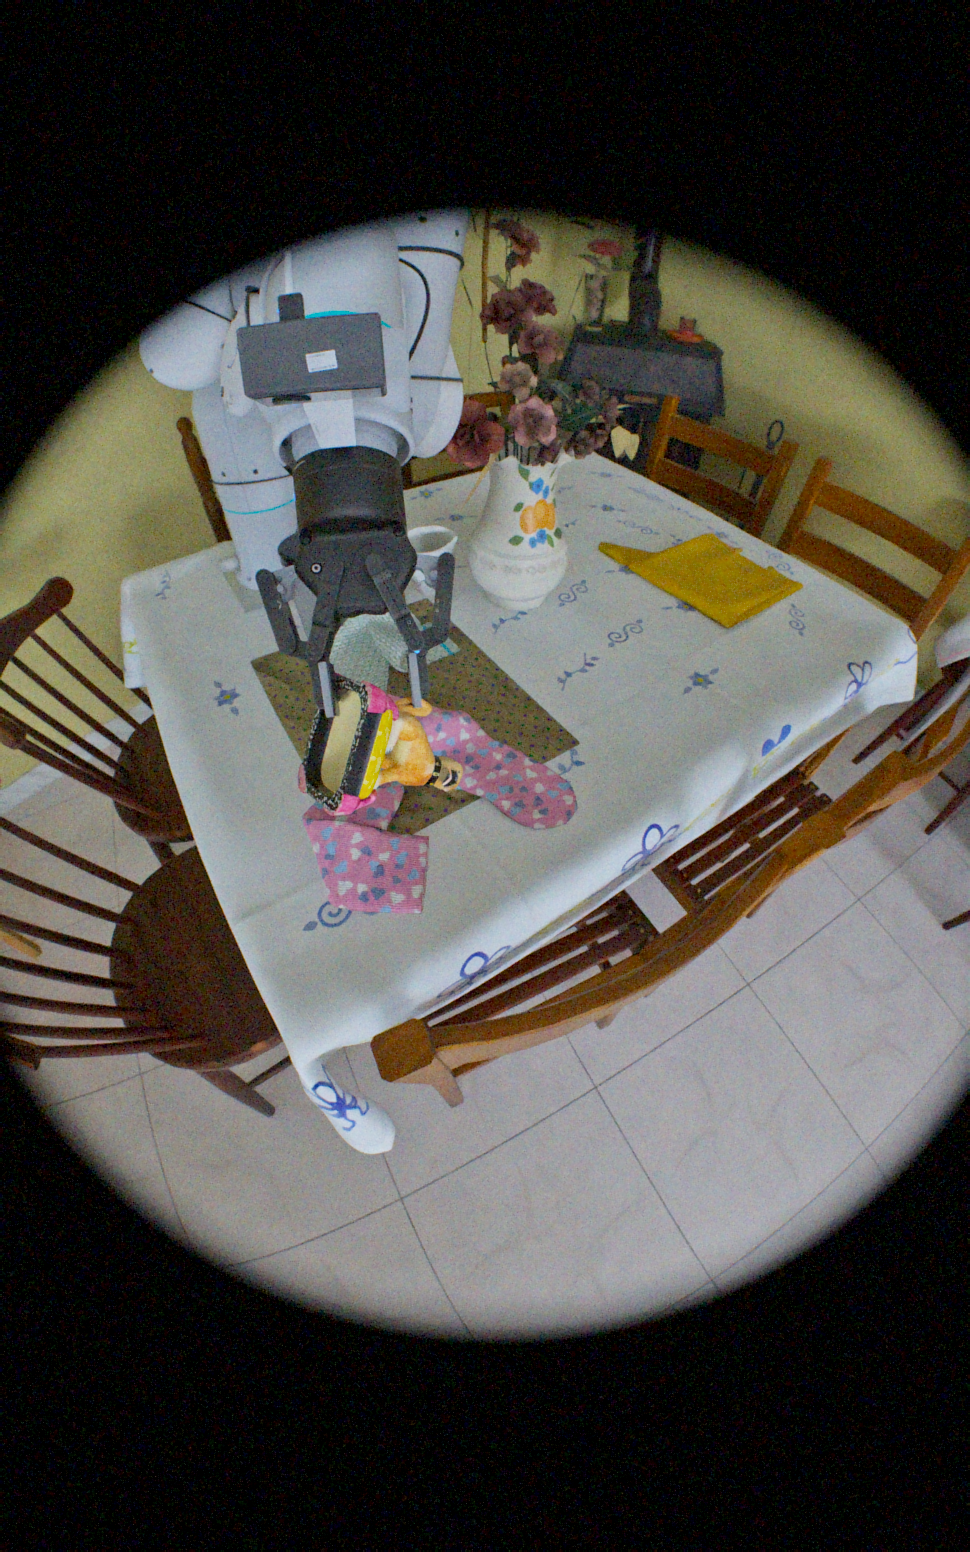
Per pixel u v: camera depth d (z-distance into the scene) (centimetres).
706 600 76.1
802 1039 105.9
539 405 51.6
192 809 52.1
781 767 73.7
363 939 44.4
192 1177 85.6
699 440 121.5
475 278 147.3
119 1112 91.3
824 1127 94.2
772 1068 102.3
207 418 57.5
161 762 94.7
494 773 54.9
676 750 58.7
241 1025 66.5
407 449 34.0
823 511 181.5
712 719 62.6
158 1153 87.5
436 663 67.8
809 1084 99.9
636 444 66.9
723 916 38.8
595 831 51.4
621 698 64.7
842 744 162.8
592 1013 34.5
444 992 46.8
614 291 191.7
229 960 72.1
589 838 50.9
